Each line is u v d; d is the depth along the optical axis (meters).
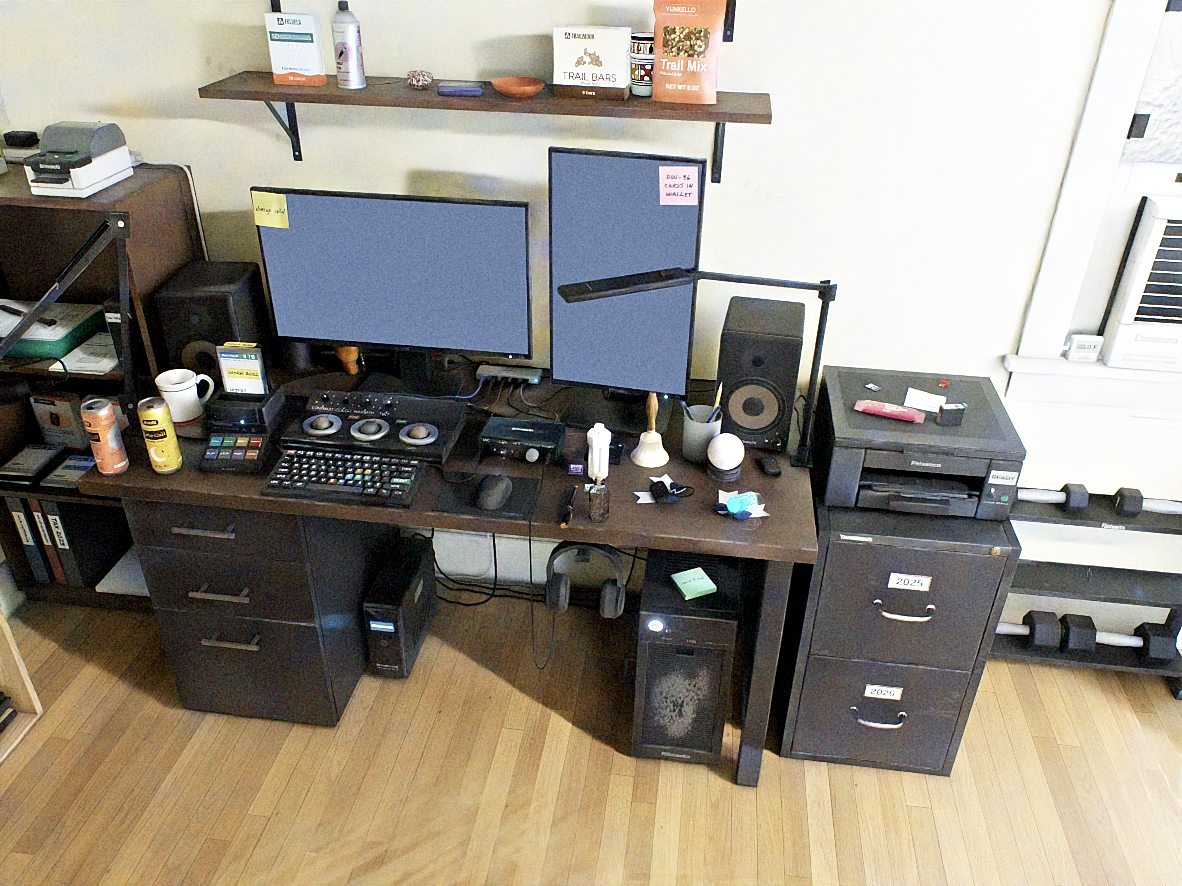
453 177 2.226
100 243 1.868
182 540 2.048
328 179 2.270
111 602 2.668
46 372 2.266
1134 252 2.126
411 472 1.909
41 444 2.684
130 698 2.395
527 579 2.809
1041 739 2.329
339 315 2.152
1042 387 2.276
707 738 2.182
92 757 2.234
